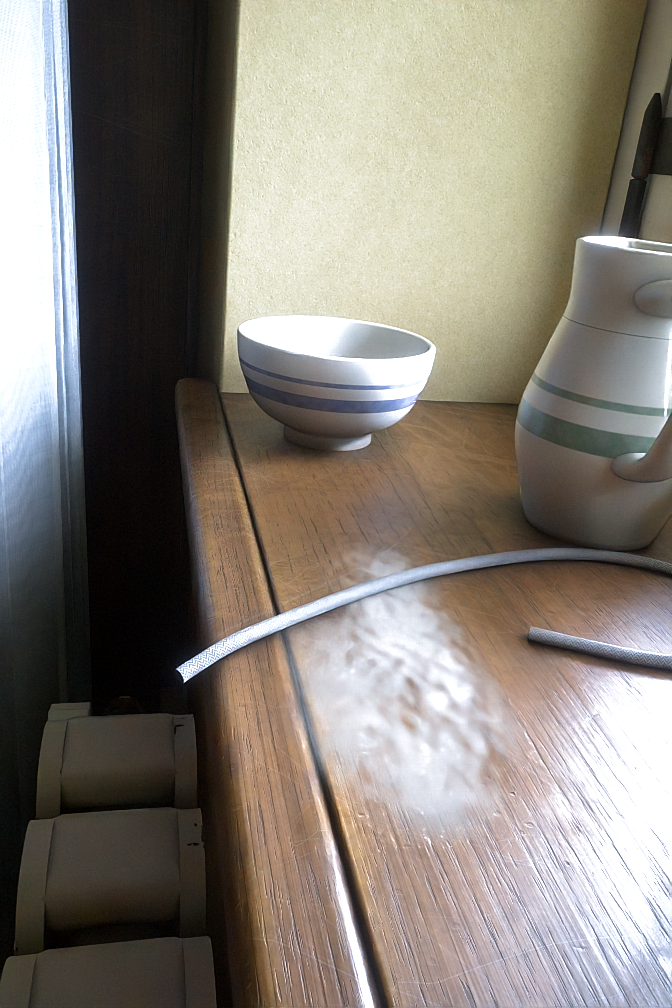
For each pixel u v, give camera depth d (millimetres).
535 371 420
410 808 237
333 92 544
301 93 541
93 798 463
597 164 598
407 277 602
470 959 194
